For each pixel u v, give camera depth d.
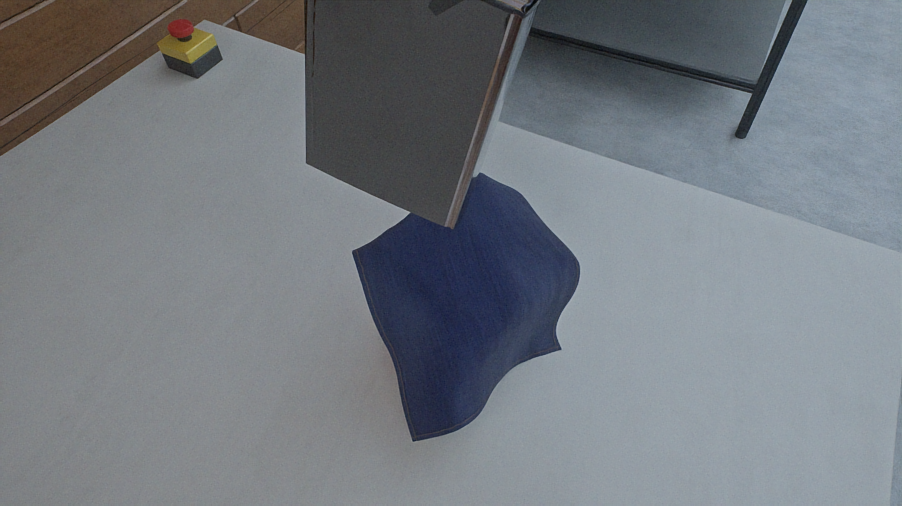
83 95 1.222
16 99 1.118
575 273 0.752
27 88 1.128
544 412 0.744
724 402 0.754
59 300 0.844
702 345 0.802
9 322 0.823
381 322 0.680
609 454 0.713
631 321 0.823
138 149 1.026
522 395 0.757
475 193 0.715
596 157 1.019
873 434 0.732
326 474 0.699
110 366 0.783
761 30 2.294
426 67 0.456
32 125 1.155
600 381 0.769
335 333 0.811
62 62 1.167
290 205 0.951
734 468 0.705
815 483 0.696
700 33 2.284
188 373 0.777
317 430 0.730
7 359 0.790
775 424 0.738
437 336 0.672
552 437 0.725
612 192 0.970
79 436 0.729
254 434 0.728
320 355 0.791
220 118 1.075
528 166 1.006
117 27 1.240
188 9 1.375
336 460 0.709
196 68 1.130
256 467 0.705
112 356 0.792
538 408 0.747
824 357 0.793
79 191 0.967
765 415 0.744
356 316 0.827
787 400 0.756
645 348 0.798
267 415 0.742
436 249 0.684
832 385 0.769
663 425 0.735
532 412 0.743
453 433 0.727
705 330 0.815
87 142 1.036
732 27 2.307
